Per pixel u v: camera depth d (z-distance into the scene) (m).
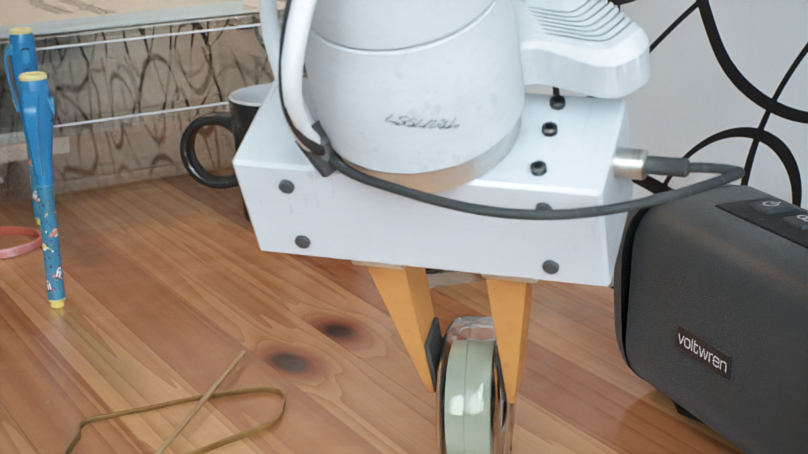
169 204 1.144
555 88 0.990
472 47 0.483
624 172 0.524
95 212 1.130
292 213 0.559
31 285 0.960
